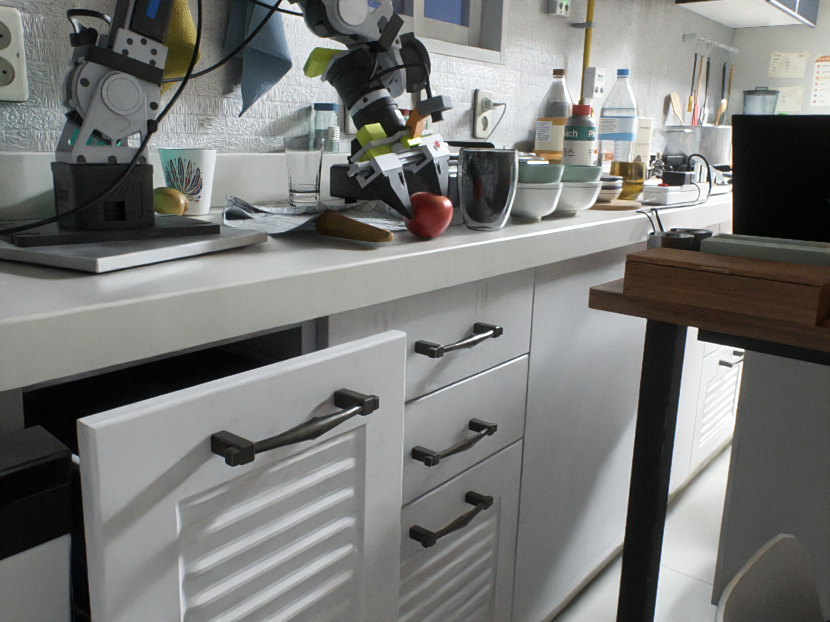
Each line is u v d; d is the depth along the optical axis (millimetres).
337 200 1469
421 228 937
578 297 1248
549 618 1506
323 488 654
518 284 1081
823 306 954
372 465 699
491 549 1159
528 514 1235
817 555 1352
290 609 647
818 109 3268
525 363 1138
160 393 971
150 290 606
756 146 1285
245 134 1358
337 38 970
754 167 1307
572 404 1301
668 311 1061
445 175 996
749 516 1415
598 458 1438
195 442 532
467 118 1893
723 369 2053
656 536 1221
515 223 1164
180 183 1103
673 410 1180
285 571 634
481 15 1971
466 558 1097
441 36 1852
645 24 2642
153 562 520
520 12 2002
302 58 1434
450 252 897
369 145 896
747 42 3400
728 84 3478
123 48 750
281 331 799
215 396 539
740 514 1424
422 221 932
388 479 723
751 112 3436
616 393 1456
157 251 716
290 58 1307
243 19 1311
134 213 788
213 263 736
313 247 859
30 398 1102
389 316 857
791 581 747
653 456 1187
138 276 661
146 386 968
